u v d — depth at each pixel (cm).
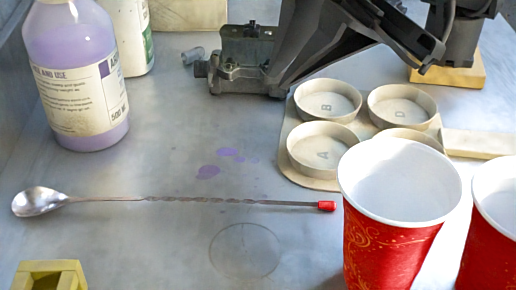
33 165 50.8
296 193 48.1
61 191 48.2
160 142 53.5
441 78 60.7
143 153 52.2
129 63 60.8
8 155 51.4
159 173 50.0
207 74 58.6
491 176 35.8
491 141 52.1
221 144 53.3
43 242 43.7
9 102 51.7
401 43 34.7
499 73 63.4
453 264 42.2
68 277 37.1
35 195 47.1
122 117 52.4
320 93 59.2
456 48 59.3
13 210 45.2
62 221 45.5
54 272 37.6
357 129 54.7
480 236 33.5
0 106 49.8
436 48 33.4
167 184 48.9
